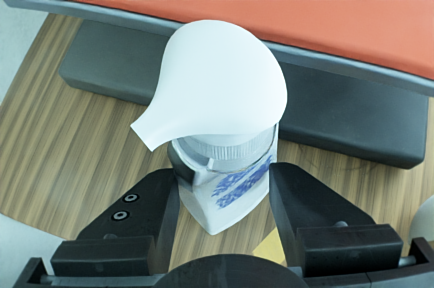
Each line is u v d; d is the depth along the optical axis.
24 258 0.661
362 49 0.161
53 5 0.190
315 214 0.144
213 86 0.091
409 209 0.249
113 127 0.277
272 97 0.092
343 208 0.147
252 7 0.170
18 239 0.631
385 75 0.169
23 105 0.287
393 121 0.241
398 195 0.253
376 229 0.121
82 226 0.251
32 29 0.537
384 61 0.162
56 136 0.276
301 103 0.248
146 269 0.115
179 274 0.097
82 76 0.261
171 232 0.166
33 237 0.684
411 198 0.252
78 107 0.284
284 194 0.160
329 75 0.255
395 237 0.116
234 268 0.094
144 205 0.158
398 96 0.248
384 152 0.236
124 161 0.268
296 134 0.245
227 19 0.168
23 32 0.517
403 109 0.244
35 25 0.542
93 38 0.271
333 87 0.251
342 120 0.242
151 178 0.184
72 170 0.266
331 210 0.146
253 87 0.091
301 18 0.167
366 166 0.261
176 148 0.132
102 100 0.286
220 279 0.090
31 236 0.676
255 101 0.091
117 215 0.151
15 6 0.200
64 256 0.116
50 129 0.278
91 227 0.144
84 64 0.263
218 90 0.091
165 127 0.091
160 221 0.145
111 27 0.274
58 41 0.308
